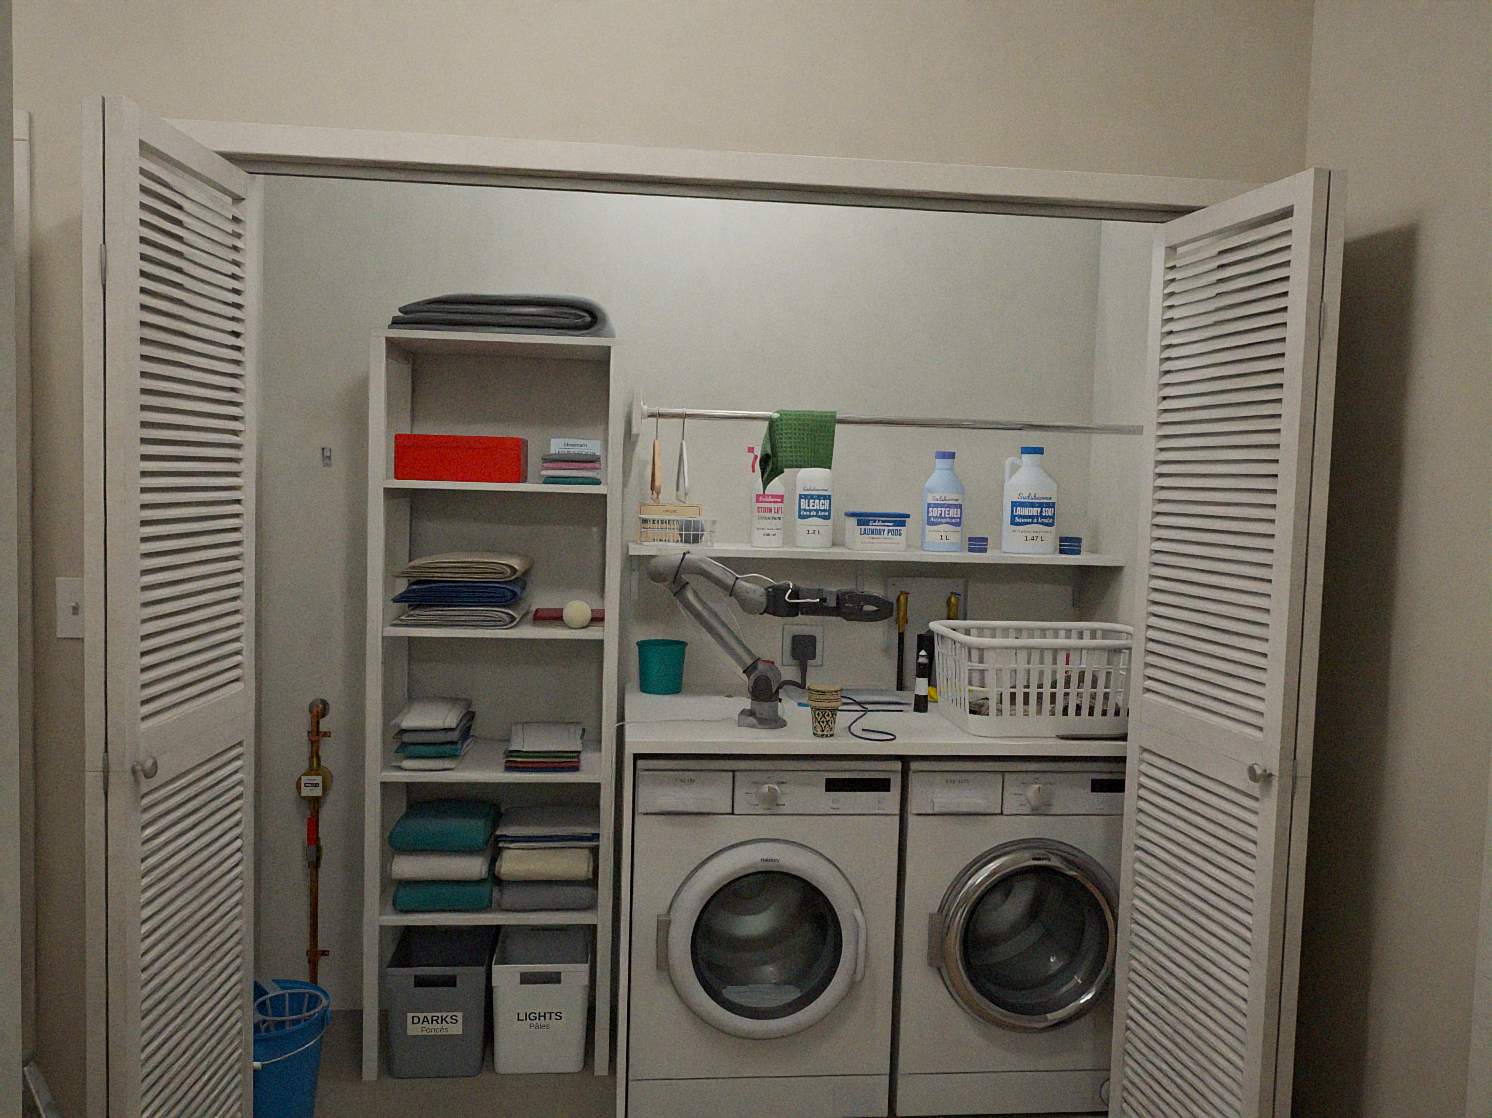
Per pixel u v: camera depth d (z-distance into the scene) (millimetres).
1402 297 2173
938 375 3408
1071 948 3035
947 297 3396
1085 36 2430
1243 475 2249
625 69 2342
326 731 3299
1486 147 1969
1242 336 2246
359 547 3277
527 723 3264
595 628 3027
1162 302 2503
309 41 2279
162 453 2000
